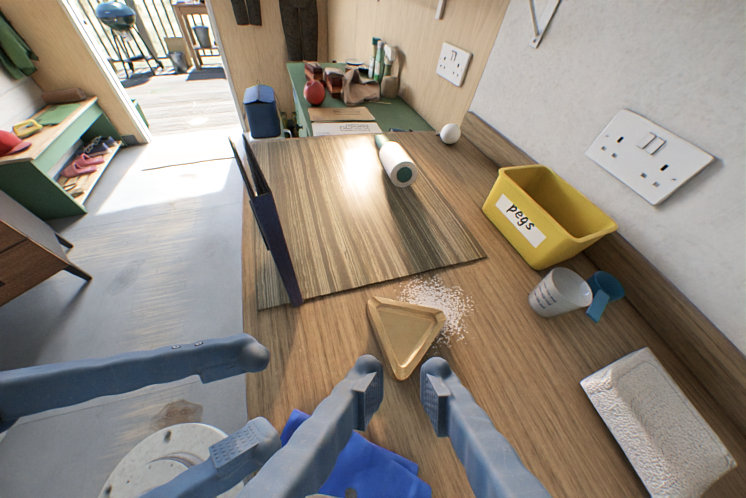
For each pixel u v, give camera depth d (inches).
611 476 8.23
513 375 10.47
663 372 10.21
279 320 10.96
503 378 10.36
